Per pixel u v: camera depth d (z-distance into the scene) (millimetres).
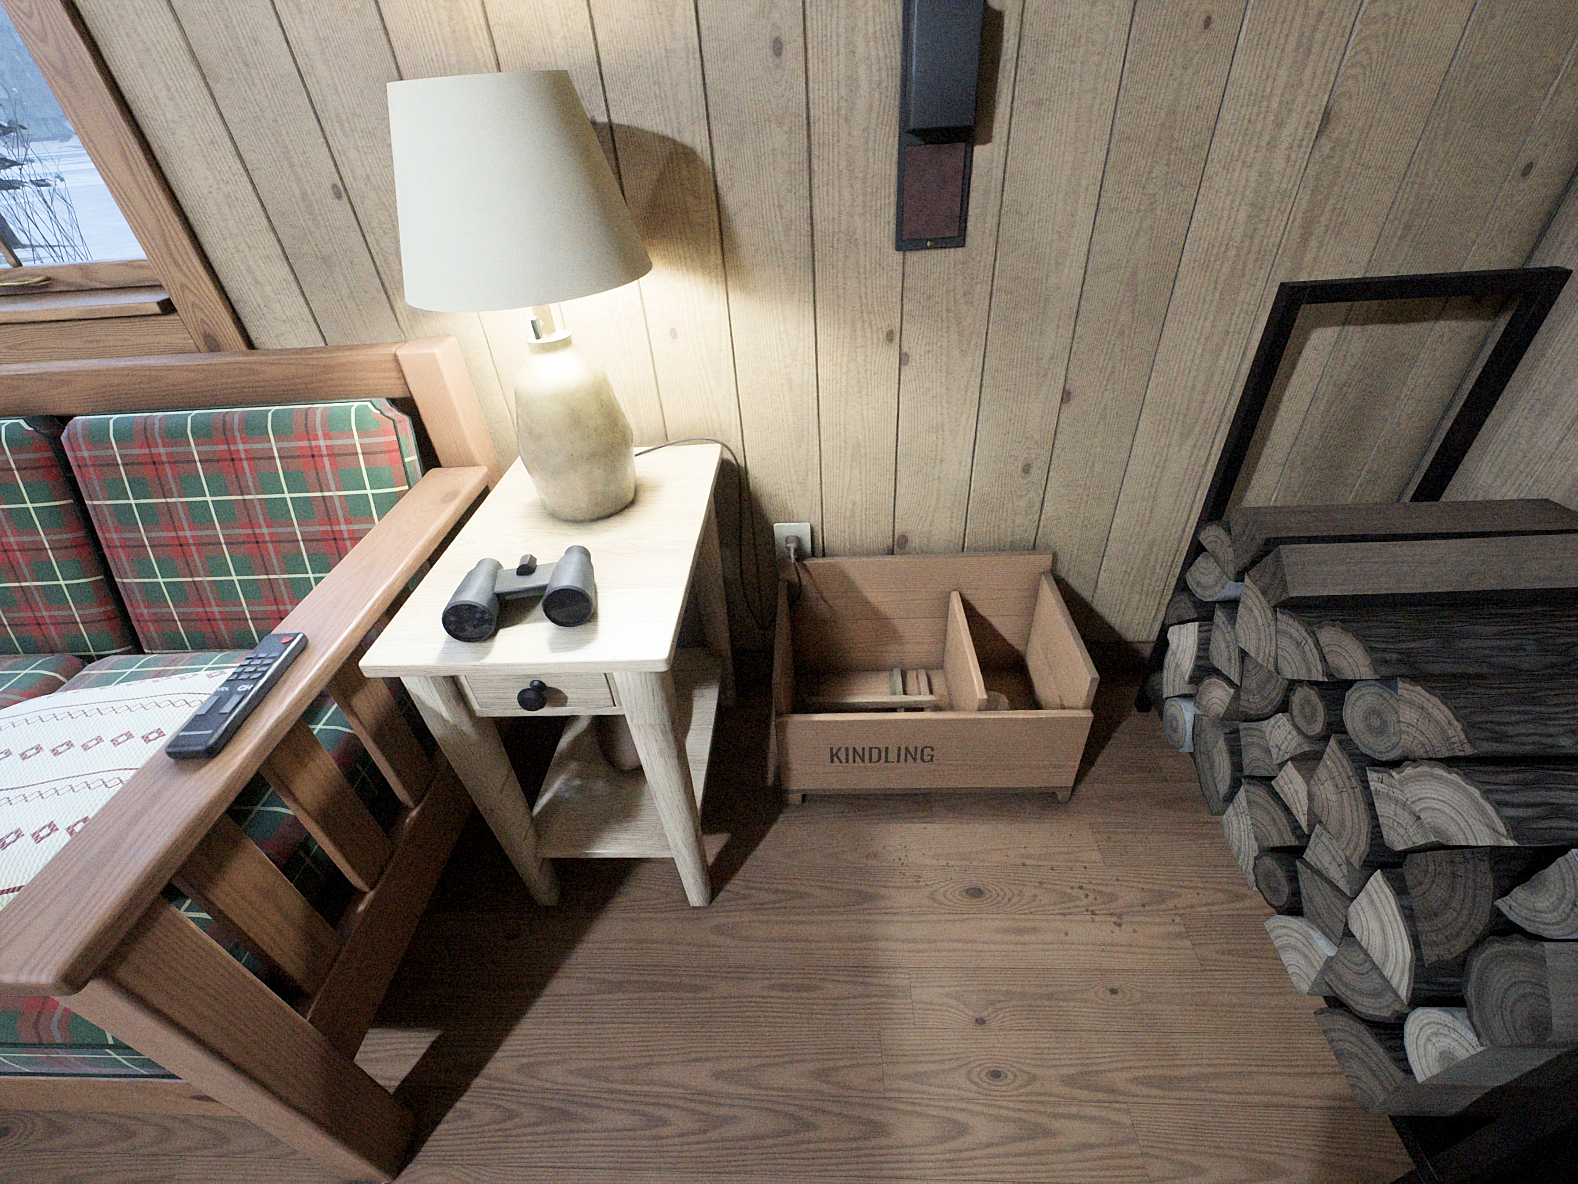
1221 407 1136
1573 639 731
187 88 926
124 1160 905
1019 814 1229
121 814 598
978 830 1210
